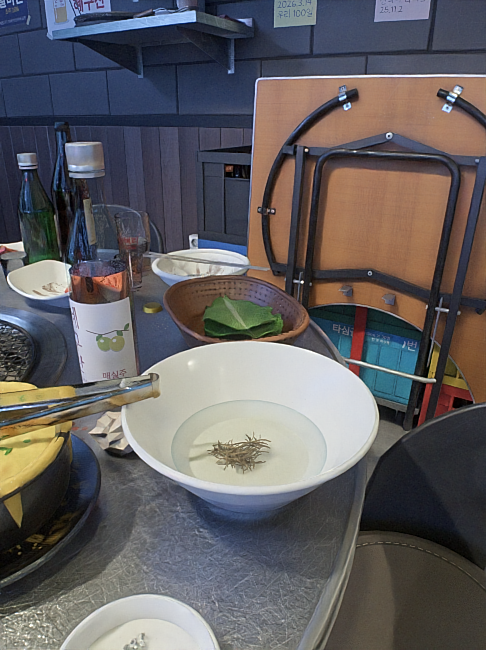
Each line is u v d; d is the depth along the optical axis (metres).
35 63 2.252
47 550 0.299
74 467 0.381
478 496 0.633
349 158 1.212
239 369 0.438
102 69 2.066
